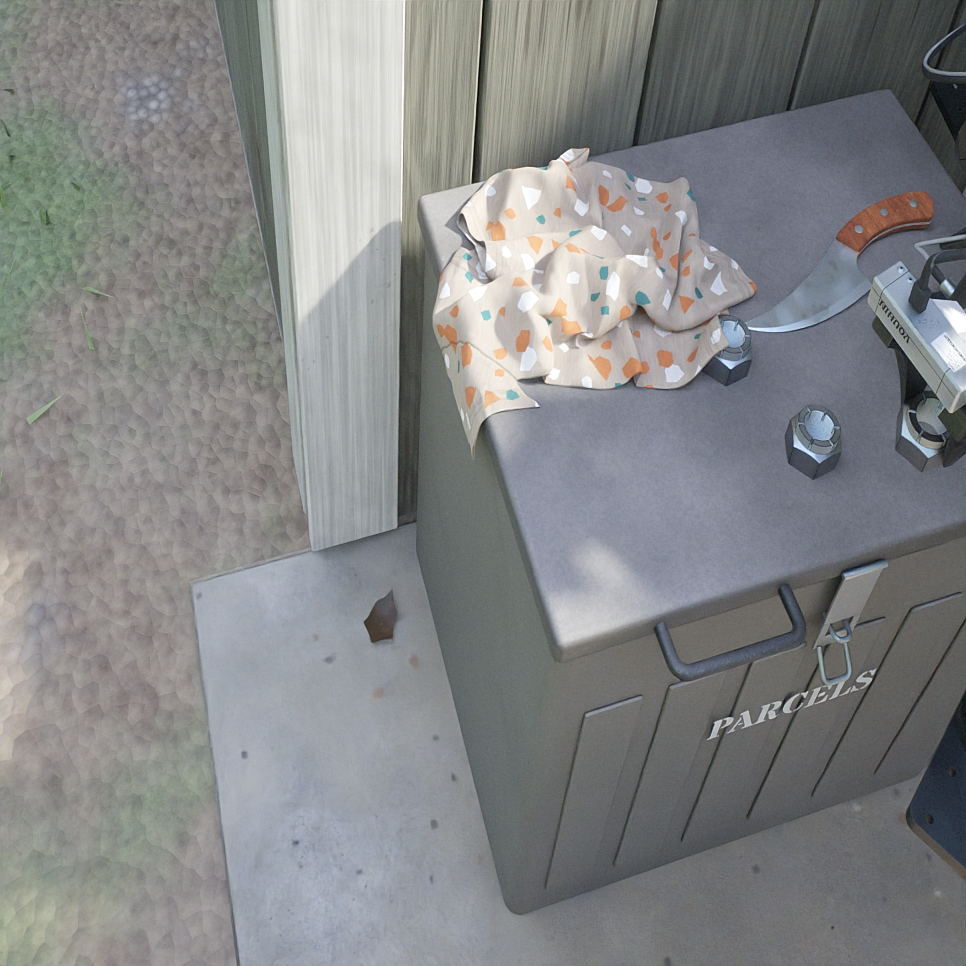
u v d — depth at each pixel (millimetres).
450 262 1151
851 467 1023
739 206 1203
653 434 1043
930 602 1103
